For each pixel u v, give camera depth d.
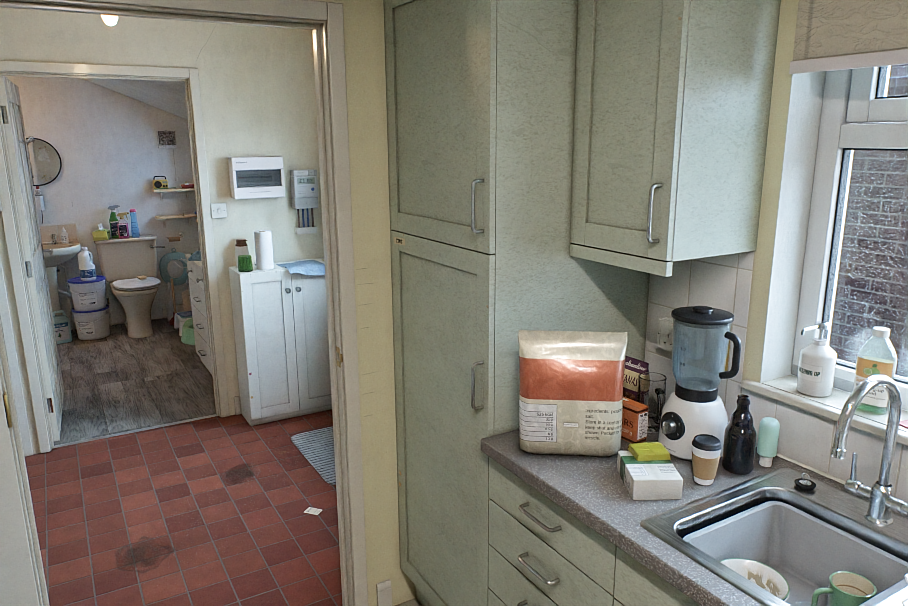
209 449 3.908
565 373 1.709
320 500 3.350
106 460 3.781
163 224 6.600
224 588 2.698
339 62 2.057
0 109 3.488
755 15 1.579
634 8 1.595
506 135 1.718
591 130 1.771
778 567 1.578
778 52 1.634
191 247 6.776
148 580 2.752
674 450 1.740
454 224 1.900
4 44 3.421
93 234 6.129
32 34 3.470
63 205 6.154
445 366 2.068
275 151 4.194
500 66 1.670
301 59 4.161
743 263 1.783
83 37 3.581
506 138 1.720
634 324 2.083
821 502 1.532
